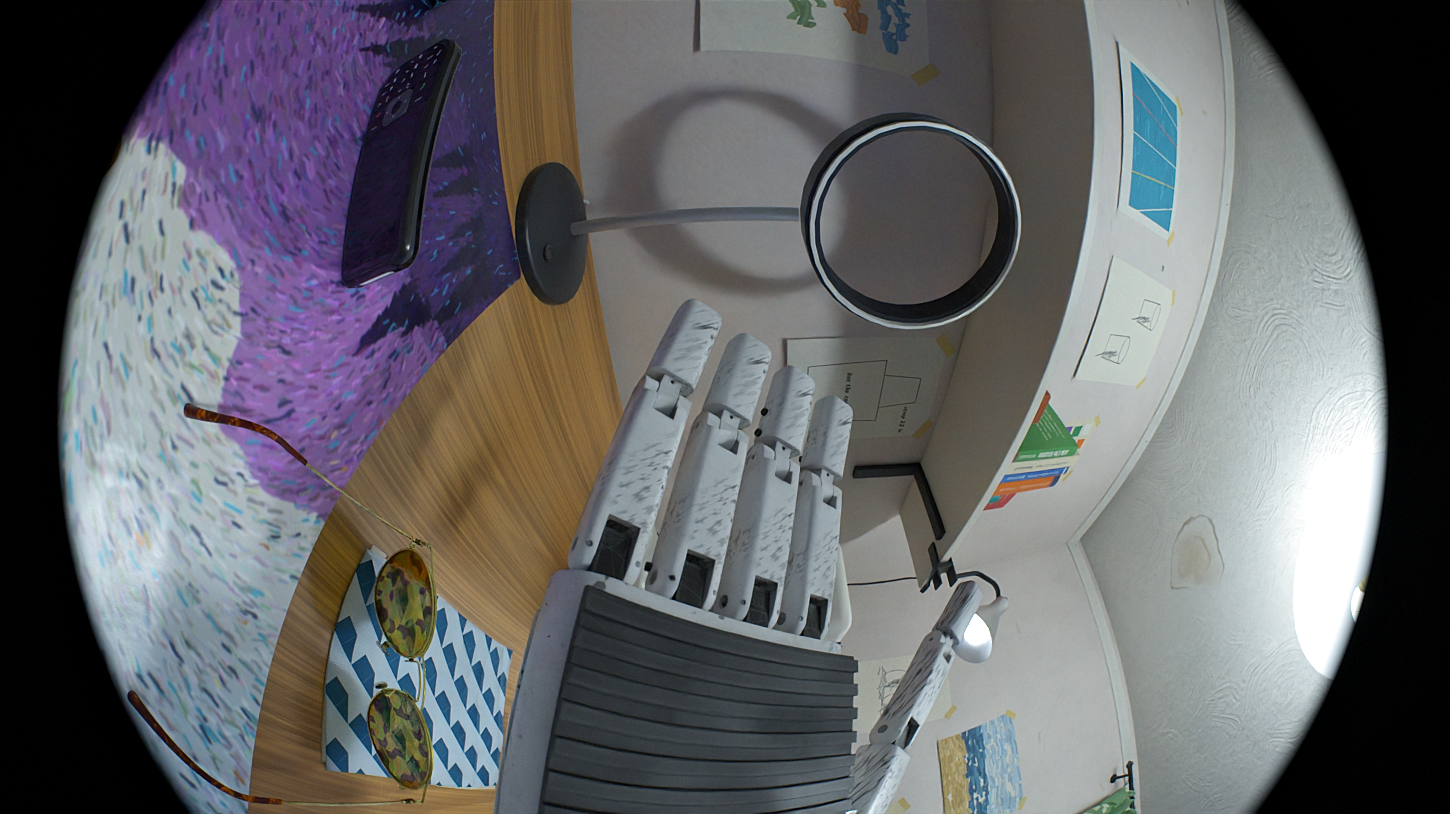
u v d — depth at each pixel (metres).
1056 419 0.512
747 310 0.535
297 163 0.053
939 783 0.531
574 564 0.077
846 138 0.258
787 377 0.133
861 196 0.421
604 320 0.546
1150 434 0.640
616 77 0.322
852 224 0.447
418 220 0.105
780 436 0.122
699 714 0.059
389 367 0.150
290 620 0.061
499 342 0.268
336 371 0.111
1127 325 0.467
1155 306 0.419
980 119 0.317
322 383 0.101
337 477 0.110
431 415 0.189
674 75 0.326
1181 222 0.269
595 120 0.360
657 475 0.094
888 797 0.067
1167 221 0.288
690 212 0.327
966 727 0.644
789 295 0.518
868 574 1.014
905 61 0.285
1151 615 0.508
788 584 0.108
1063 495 0.822
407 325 0.162
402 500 0.158
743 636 0.075
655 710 0.055
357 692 0.082
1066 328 0.303
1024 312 0.369
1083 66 0.113
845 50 0.289
